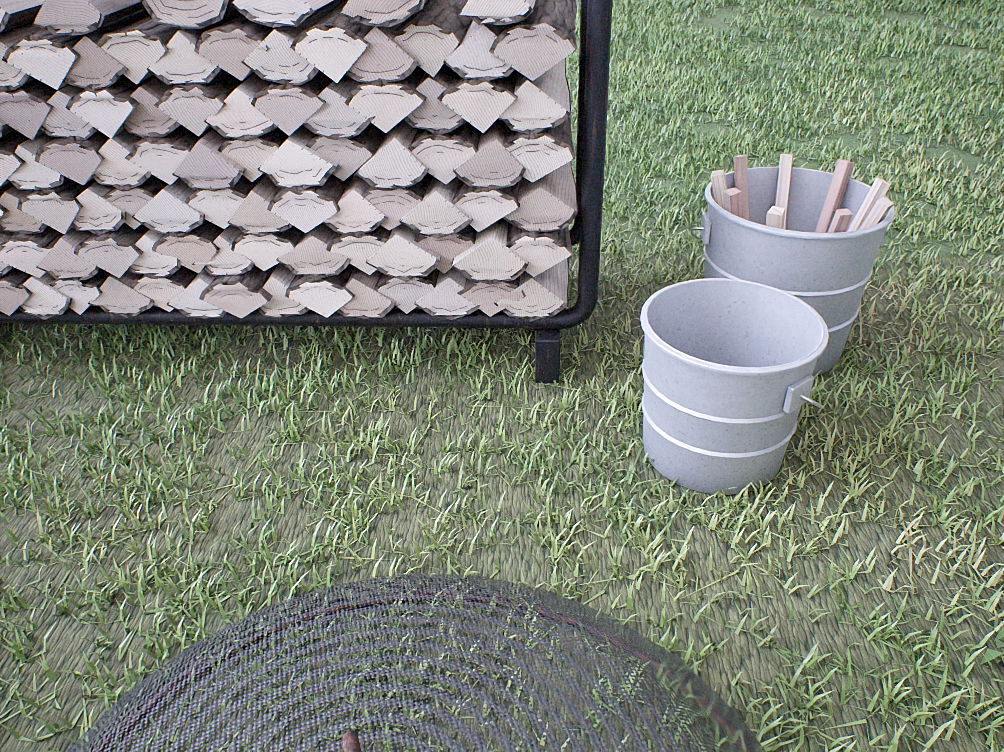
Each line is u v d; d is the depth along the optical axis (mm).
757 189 1346
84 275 1207
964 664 824
